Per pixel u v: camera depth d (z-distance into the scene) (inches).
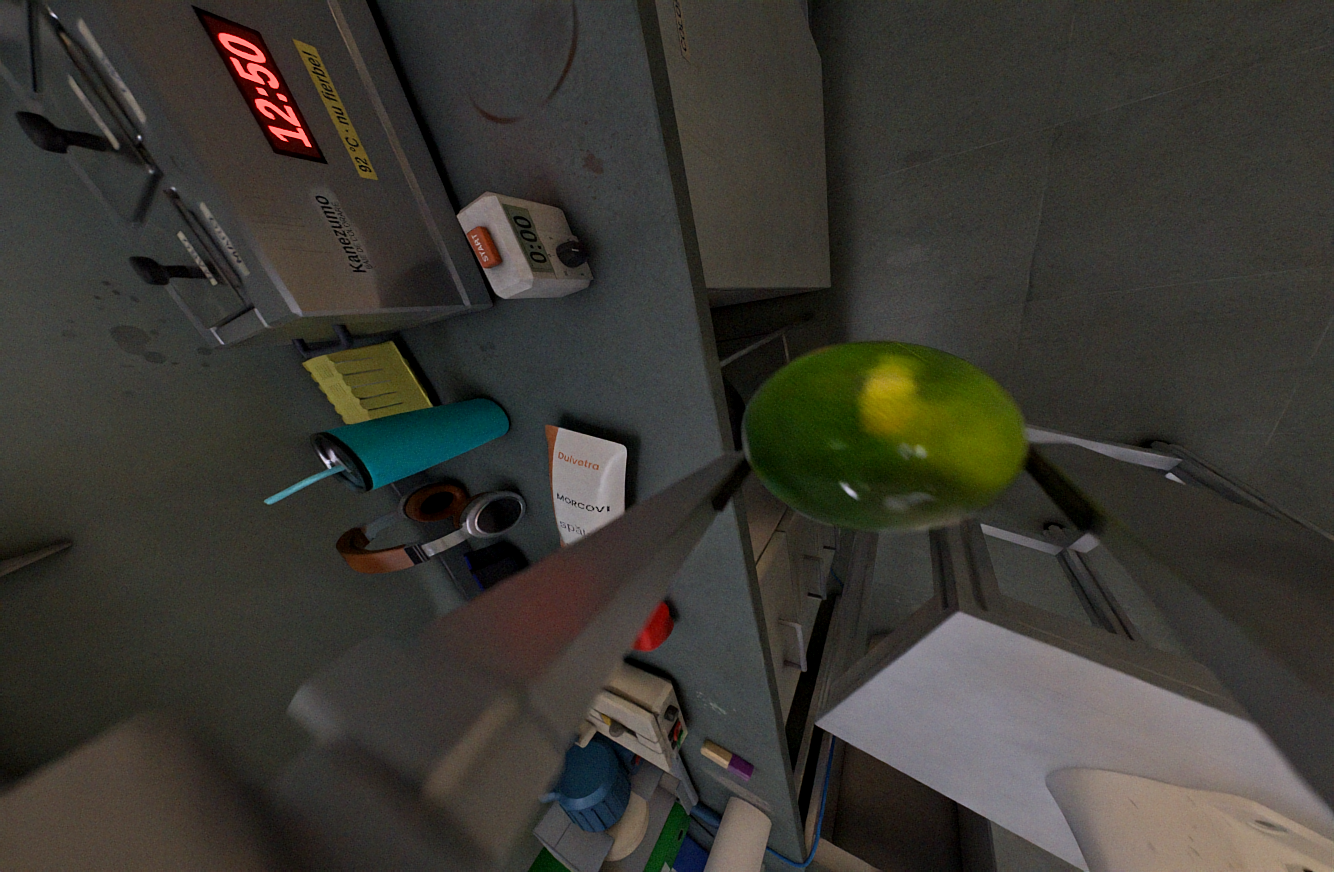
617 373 14.37
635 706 23.08
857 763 54.80
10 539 15.18
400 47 11.99
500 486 23.36
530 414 18.25
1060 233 29.87
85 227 16.30
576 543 2.87
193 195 9.71
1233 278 27.02
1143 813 12.27
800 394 2.87
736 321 45.76
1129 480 2.32
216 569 19.80
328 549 23.65
